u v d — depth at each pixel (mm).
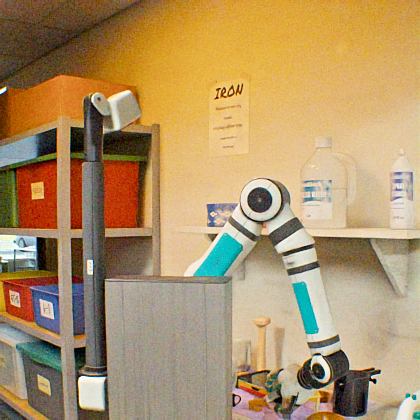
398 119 1529
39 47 3170
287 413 1299
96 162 1271
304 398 1347
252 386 1672
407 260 1518
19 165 2515
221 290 1161
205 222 2196
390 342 1573
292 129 1839
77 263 3031
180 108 2295
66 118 2129
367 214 1627
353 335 1675
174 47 2315
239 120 2028
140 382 1205
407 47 1489
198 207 2226
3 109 2736
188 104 2254
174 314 1183
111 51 2710
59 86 2243
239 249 1298
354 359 1673
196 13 2197
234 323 2086
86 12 2631
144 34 2485
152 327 1194
